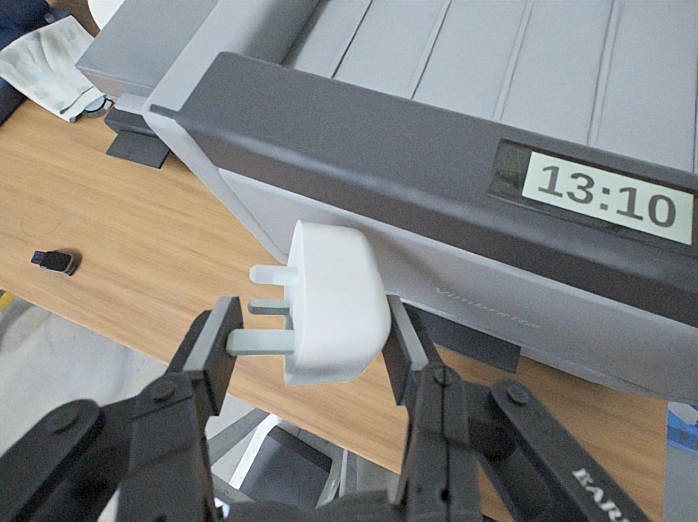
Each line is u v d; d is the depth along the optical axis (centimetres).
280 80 12.4
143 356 120.3
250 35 13.8
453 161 10.8
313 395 31.2
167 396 6.8
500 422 7.2
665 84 15.1
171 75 12.7
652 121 14.5
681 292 9.6
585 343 18.2
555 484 5.9
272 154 11.5
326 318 8.6
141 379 117.5
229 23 13.6
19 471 5.4
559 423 6.9
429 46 16.4
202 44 13.2
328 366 9.6
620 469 28.1
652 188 10.0
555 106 15.0
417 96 15.6
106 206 39.6
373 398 30.9
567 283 12.0
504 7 17.4
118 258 37.1
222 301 10.4
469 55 16.3
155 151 35.5
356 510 5.3
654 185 10.0
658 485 27.6
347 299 9.1
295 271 10.7
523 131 11.1
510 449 7.6
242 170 13.8
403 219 12.2
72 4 53.0
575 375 28.8
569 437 6.6
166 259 36.8
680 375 17.0
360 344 9.0
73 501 6.5
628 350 16.4
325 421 30.4
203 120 11.9
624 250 9.5
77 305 35.4
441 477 5.3
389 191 10.7
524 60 16.1
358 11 17.8
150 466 5.2
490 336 26.1
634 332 13.7
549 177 10.3
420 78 16.0
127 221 38.8
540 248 10.3
